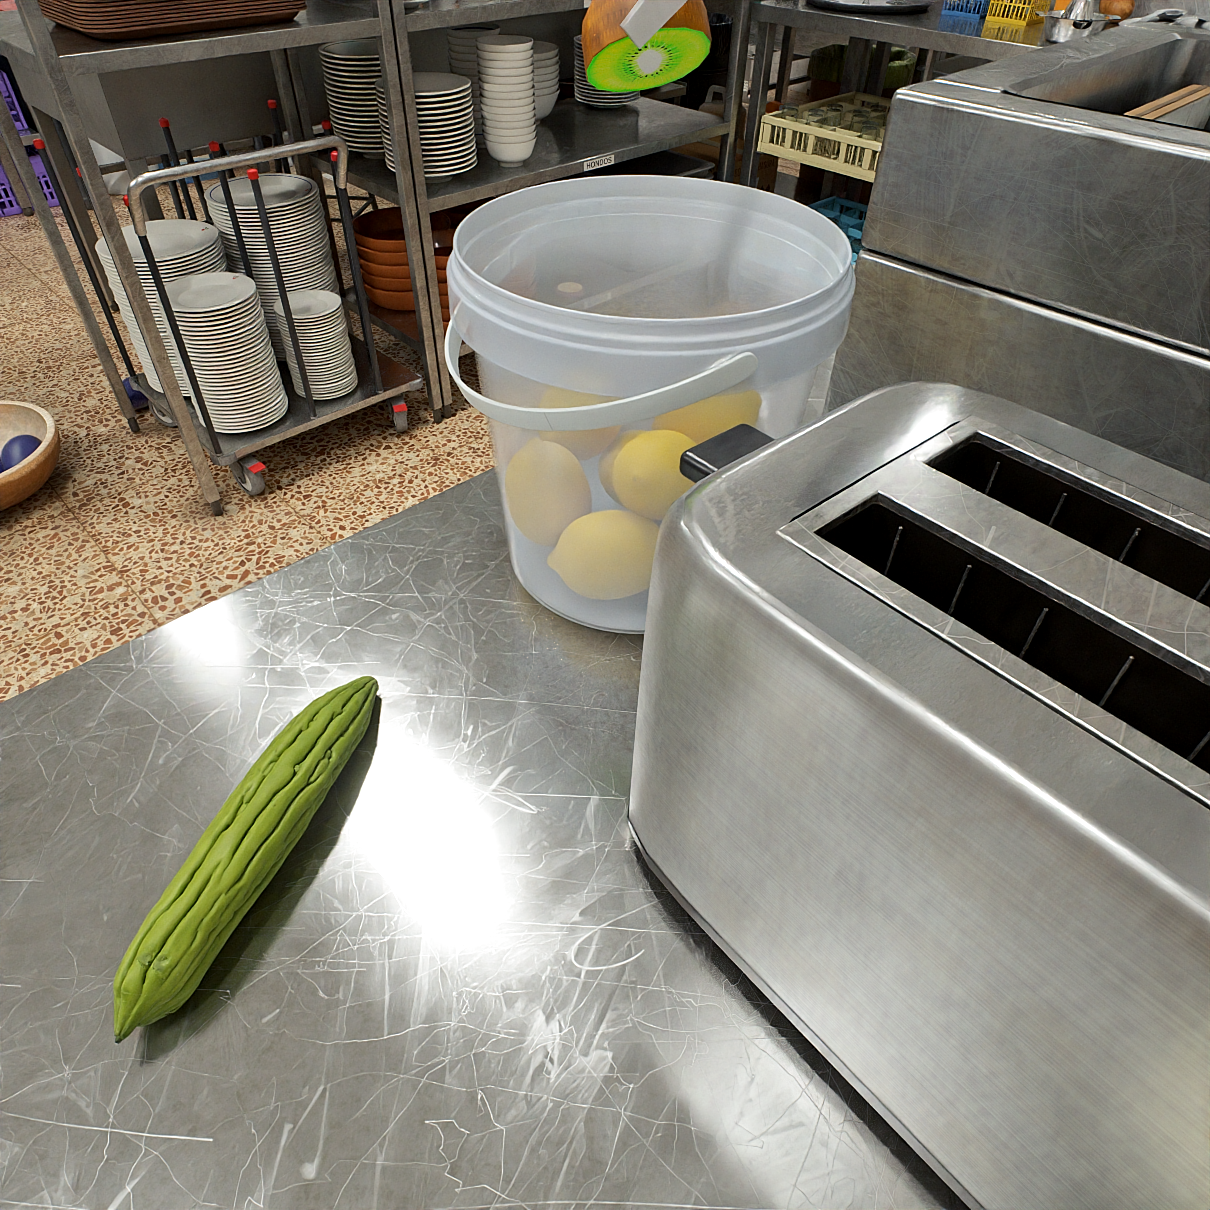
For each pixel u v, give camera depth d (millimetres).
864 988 275
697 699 279
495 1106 314
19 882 378
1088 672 243
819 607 233
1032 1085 229
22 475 1911
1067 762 195
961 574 262
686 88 3462
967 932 222
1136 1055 195
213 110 2079
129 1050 327
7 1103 313
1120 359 449
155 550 1904
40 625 1722
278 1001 341
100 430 2276
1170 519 264
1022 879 199
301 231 2050
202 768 425
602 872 385
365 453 2208
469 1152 303
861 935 262
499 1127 309
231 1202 291
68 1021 334
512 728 446
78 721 446
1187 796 188
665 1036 333
